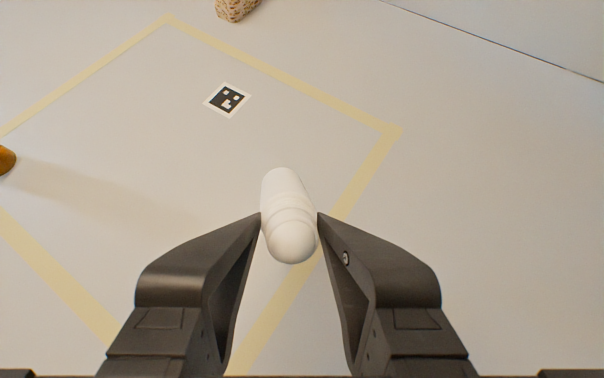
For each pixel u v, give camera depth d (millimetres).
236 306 102
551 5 367
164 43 444
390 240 292
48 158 342
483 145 348
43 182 327
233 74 410
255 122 367
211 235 99
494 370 239
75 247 290
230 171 332
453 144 349
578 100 383
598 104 379
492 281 273
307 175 329
